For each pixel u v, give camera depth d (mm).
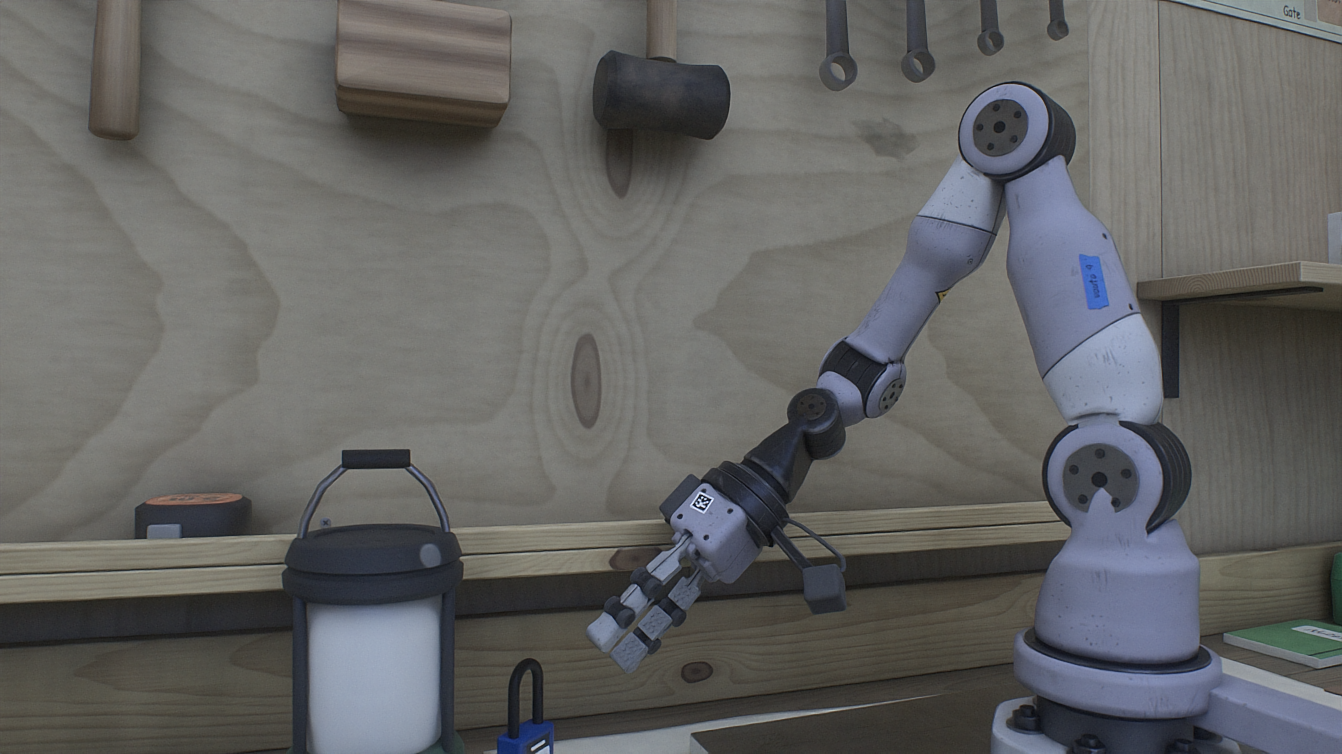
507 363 721
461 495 707
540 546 633
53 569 530
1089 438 522
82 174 618
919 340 856
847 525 718
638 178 761
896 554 861
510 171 723
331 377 675
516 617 713
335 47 617
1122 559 504
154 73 635
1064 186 558
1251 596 999
